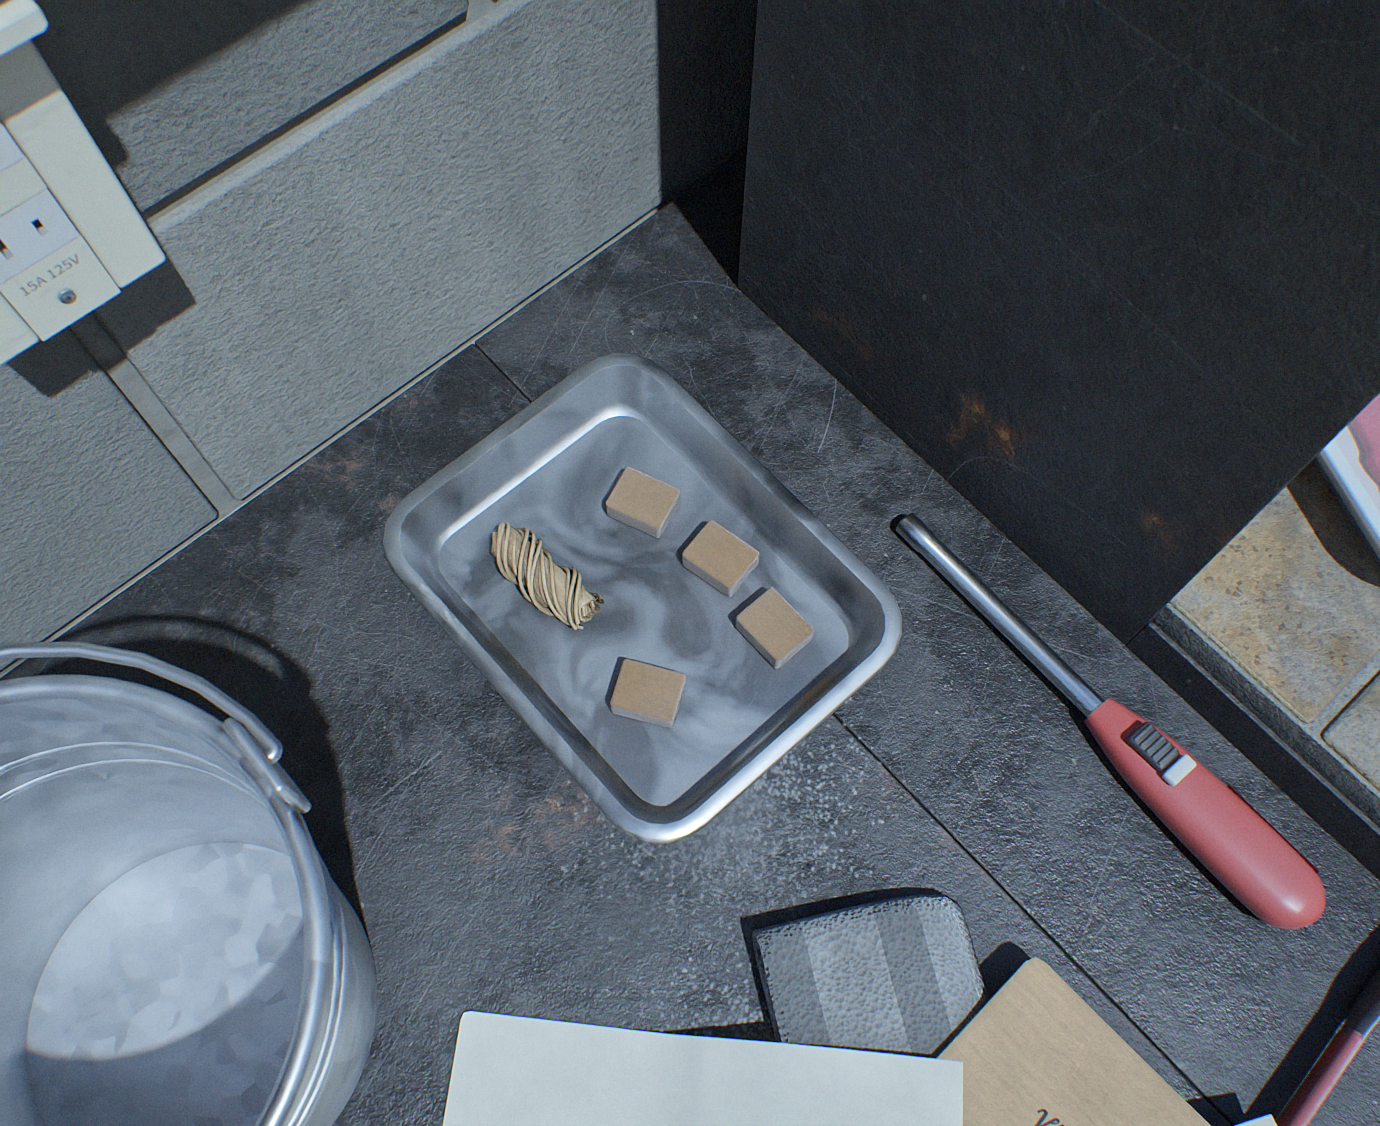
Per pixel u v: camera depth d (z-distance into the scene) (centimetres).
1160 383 44.3
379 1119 50.1
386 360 62.3
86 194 38.7
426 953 52.5
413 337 62.5
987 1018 49.7
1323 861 54.4
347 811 54.8
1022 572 59.6
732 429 62.4
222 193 47.2
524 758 55.8
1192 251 39.1
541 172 60.0
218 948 52.1
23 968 50.4
